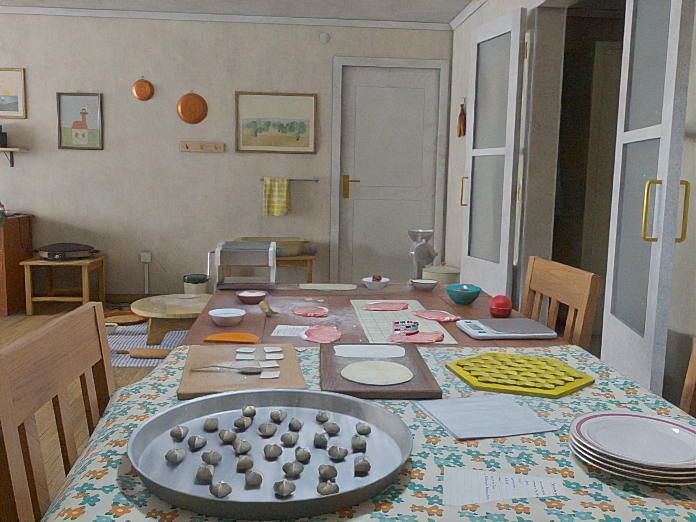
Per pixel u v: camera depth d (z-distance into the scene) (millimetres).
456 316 1760
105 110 5445
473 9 4917
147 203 5570
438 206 5759
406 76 5622
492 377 1244
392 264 5822
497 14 4379
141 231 5596
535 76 3693
